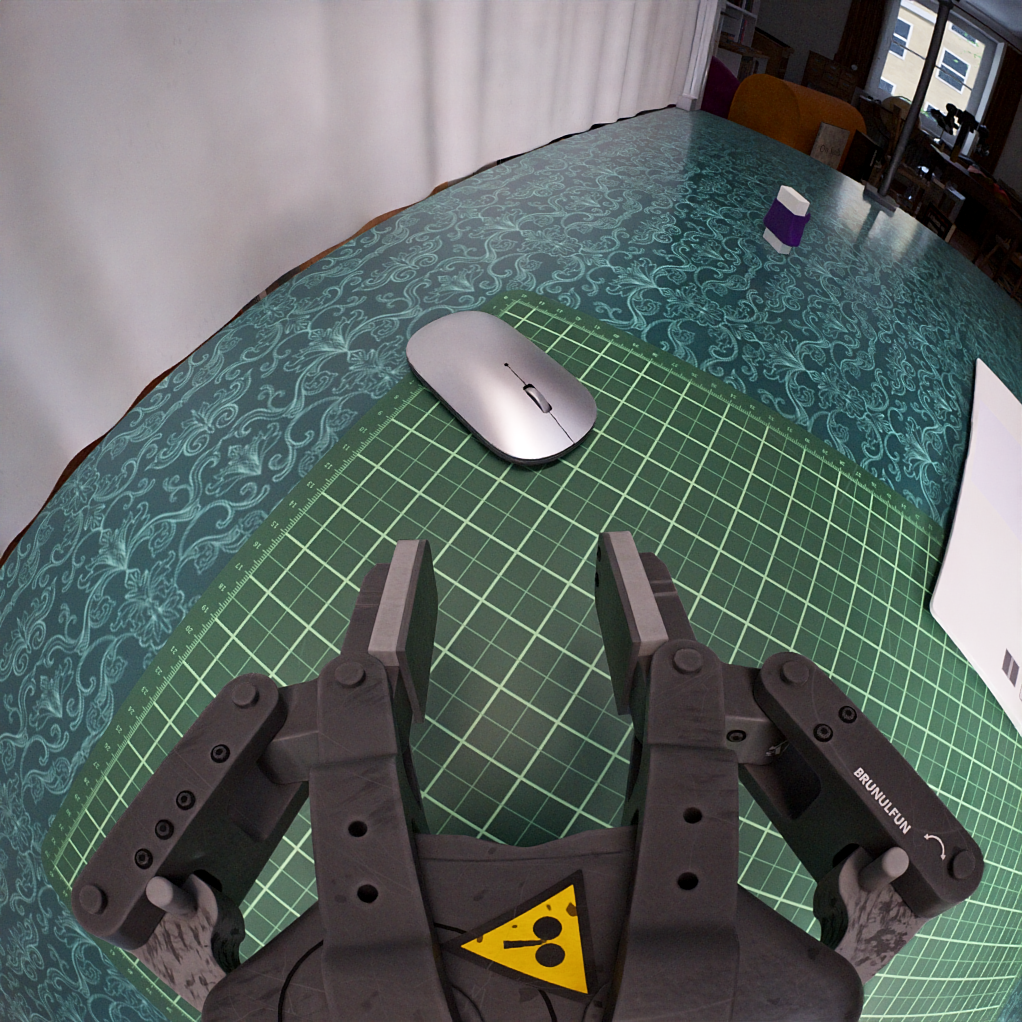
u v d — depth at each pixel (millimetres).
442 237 337
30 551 197
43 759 142
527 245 334
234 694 71
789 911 133
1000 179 2221
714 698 70
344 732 68
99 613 186
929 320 355
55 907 99
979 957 82
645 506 225
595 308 299
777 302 323
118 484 223
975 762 155
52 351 177
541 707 180
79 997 69
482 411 228
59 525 207
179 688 172
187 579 200
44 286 152
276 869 140
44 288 152
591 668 188
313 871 142
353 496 222
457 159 379
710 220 383
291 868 141
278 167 248
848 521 226
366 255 324
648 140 497
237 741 64
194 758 60
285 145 239
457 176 395
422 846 54
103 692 167
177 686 172
